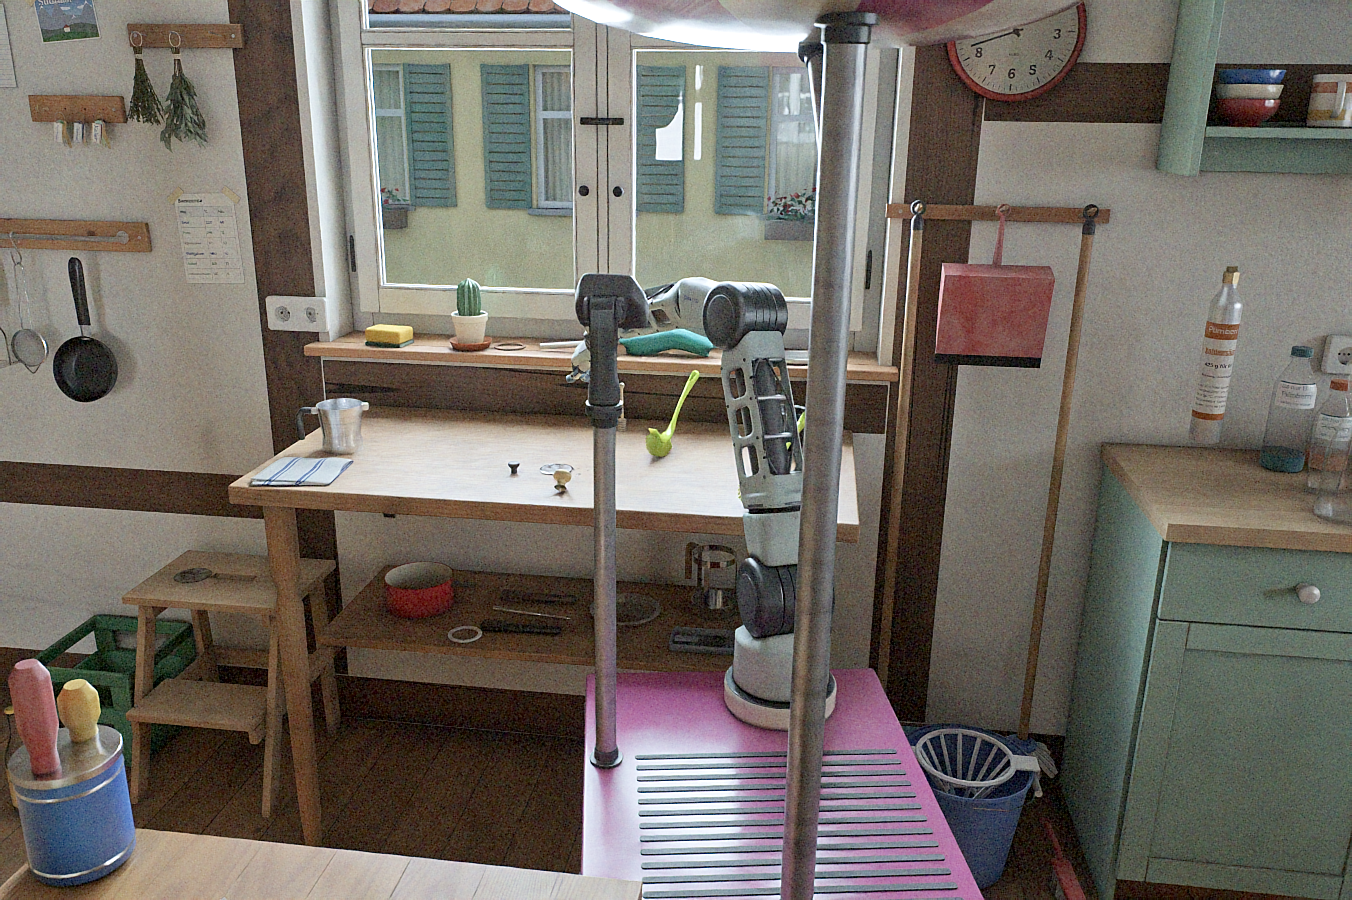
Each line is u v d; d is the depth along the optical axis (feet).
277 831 8.119
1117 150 7.370
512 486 6.900
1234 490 6.991
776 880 4.674
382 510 6.749
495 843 8.018
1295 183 7.279
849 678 6.326
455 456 7.466
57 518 9.417
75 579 9.581
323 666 7.767
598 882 3.317
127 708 8.690
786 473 5.807
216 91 8.103
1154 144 7.327
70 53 8.170
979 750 8.054
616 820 5.051
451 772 8.857
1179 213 7.435
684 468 7.279
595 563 5.165
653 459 7.455
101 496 9.284
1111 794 7.374
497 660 9.235
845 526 6.362
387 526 8.997
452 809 8.396
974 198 7.589
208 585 8.512
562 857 7.879
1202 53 6.554
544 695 9.268
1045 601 8.402
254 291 8.537
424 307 8.712
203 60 8.047
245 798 8.496
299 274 8.439
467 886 3.293
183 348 8.769
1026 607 8.438
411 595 8.072
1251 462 7.549
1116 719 7.352
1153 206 7.444
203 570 8.769
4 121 8.402
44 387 9.050
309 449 7.575
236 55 7.997
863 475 8.301
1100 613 7.881
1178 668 6.773
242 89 8.067
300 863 3.383
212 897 3.235
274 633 8.256
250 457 8.980
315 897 3.240
